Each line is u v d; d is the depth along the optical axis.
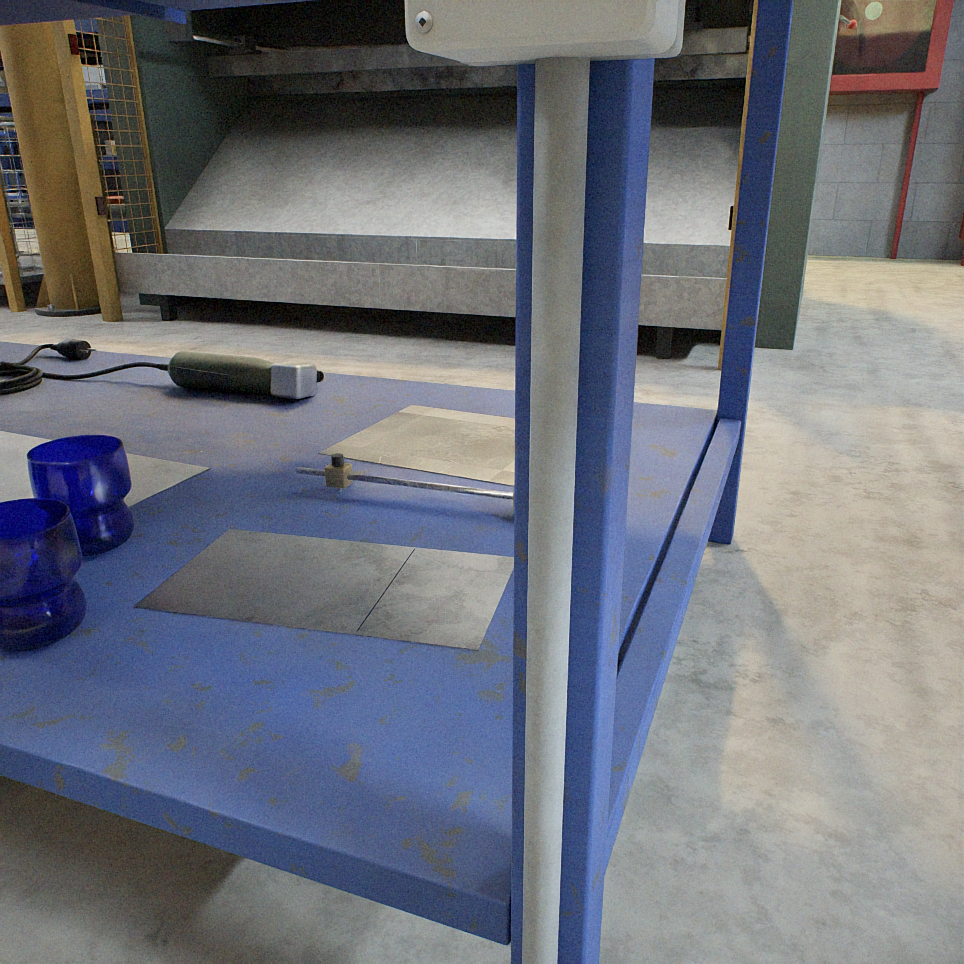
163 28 3.050
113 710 0.571
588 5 0.218
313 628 0.666
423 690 0.590
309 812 0.481
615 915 0.648
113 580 0.746
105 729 0.552
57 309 3.138
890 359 2.384
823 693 0.912
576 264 0.280
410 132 3.156
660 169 2.721
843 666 0.960
